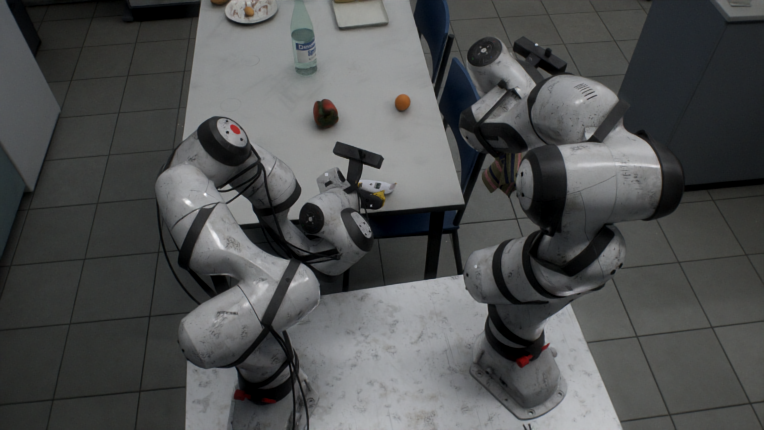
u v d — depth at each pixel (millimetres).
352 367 1339
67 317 2274
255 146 1261
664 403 2062
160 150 2849
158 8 3489
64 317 2274
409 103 1887
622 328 2247
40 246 2487
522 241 1013
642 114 2561
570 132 819
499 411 1274
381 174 1737
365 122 1877
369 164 1462
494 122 1029
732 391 2086
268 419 1177
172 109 3033
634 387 2099
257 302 1001
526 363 1206
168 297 2332
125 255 2461
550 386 1250
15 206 2463
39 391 2085
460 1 3668
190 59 3297
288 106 1926
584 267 806
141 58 3305
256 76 2023
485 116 1089
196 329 972
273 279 1021
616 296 2336
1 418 2021
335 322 1410
